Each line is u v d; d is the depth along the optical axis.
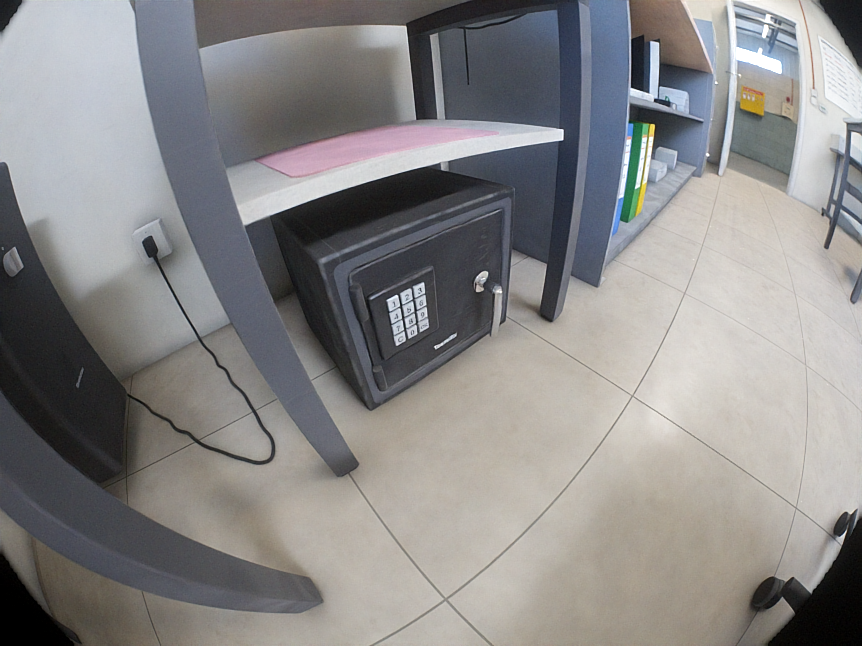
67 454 0.219
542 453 0.407
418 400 0.518
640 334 0.571
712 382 0.427
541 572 0.264
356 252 0.356
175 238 0.572
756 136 3.355
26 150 0.222
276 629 0.207
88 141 0.341
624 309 0.643
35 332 0.210
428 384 0.545
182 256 0.599
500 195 0.471
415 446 0.445
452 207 0.424
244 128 0.572
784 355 0.404
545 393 0.497
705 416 0.377
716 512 0.241
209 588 0.110
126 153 0.418
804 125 1.096
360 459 0.431
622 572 0.232
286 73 0.566
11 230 0.171
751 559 0.144
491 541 0.312
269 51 0.514
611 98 0.478
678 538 0.239
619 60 0.418
